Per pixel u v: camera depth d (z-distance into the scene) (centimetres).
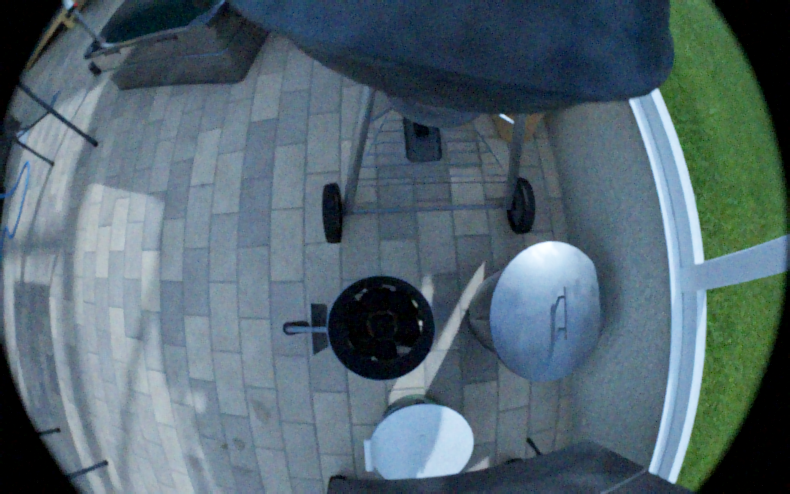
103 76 111.5
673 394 41.0
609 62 18.7
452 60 19.6
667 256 48.1
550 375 58.4
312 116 101.2
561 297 58.1
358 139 62.1
